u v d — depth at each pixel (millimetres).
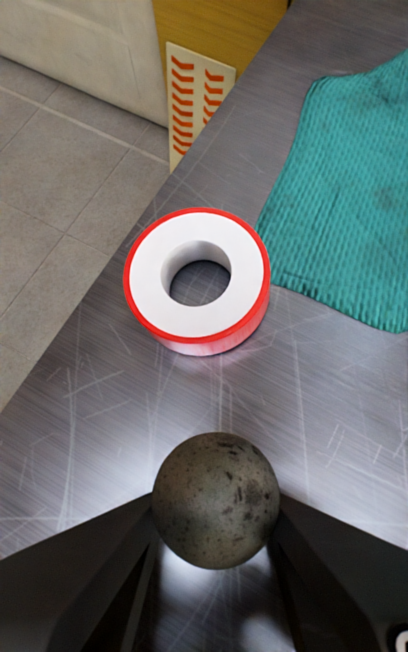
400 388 159
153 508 110
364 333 166
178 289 173
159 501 109
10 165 1238
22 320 1080
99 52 1141
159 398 159
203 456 109
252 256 155
